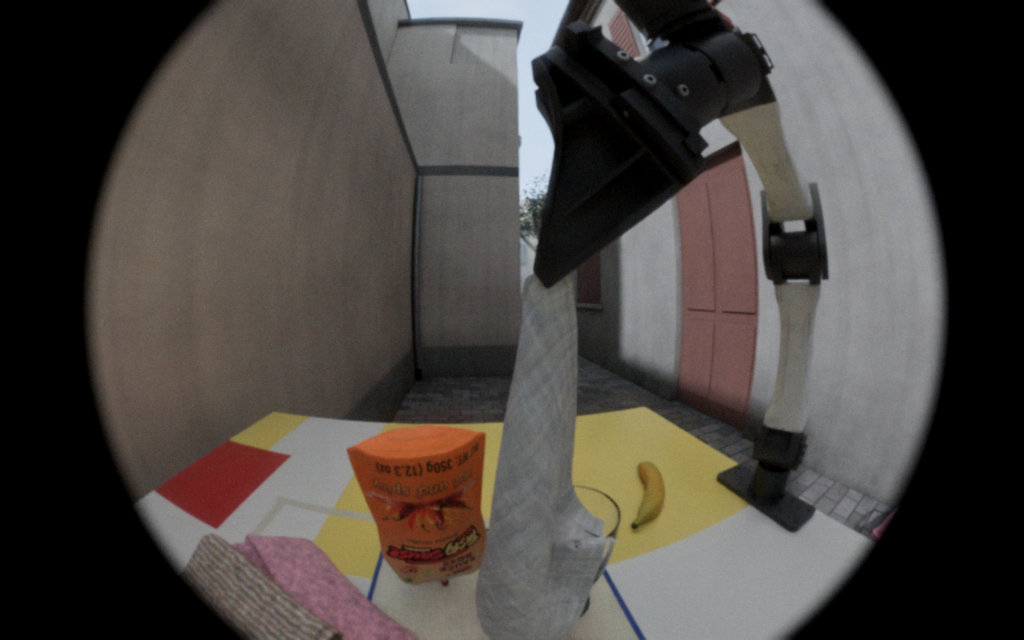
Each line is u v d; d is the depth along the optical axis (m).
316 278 1.164
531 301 0.144
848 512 0.516
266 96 0.566
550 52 0.114
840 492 0.680
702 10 0.091
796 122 1.045
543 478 0.125
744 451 1.481
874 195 0.642
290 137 0.788
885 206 0.583
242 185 0.584
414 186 3.552
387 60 3.480
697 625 0.127
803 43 0.679
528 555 0.114
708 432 1.881
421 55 3.580
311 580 0.149
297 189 0.922
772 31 0.858
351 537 0.277
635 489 0.408
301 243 1.009
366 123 1.567
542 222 0.138
